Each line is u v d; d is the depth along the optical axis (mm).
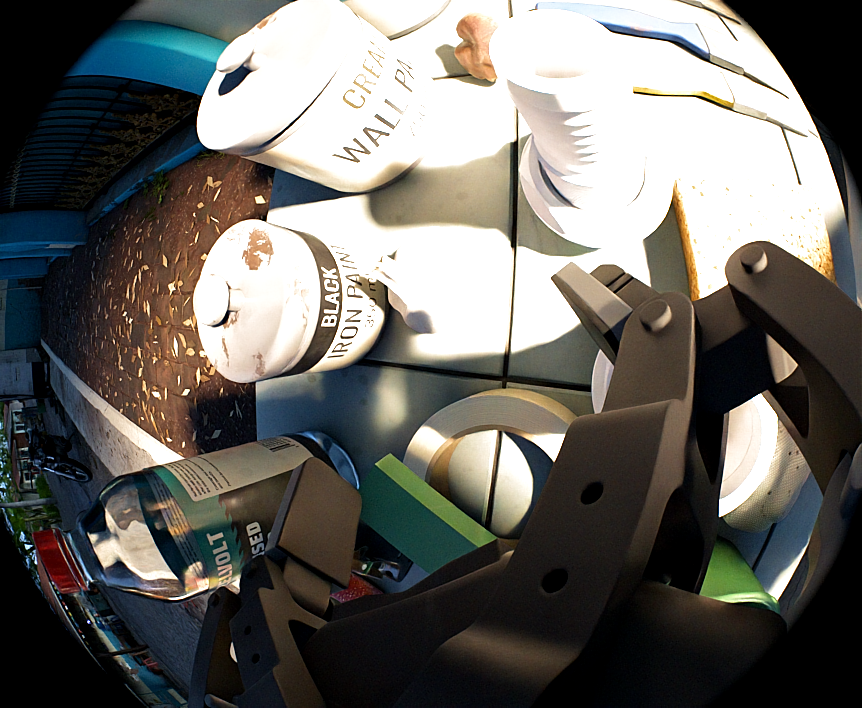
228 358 207
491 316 233
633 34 170
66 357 2056
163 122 928
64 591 73
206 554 154
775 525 151
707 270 155
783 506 126
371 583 282
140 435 1275
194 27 326
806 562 559
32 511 7493
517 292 226
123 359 1316
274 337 188
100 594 6372
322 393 288
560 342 217
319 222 284
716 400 51
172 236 1087
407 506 151
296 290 184
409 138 220
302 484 106
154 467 172
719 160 164
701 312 52
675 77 156
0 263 1914
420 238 206
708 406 52
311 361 218
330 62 142
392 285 189
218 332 210
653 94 177
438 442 223
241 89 162
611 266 84
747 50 111
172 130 960
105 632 4965
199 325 217
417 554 151
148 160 1149
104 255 1478
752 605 117
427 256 199
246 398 920
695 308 54
